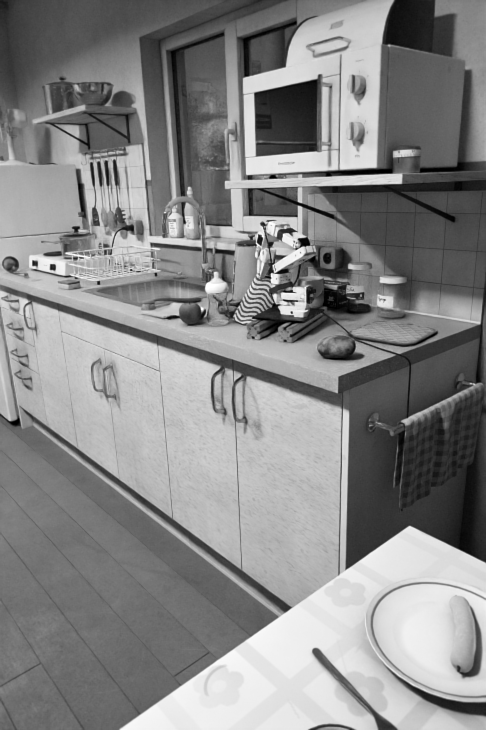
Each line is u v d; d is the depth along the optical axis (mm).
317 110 1316
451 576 822
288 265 1518
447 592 772
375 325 1557
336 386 1210
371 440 1337
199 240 2461
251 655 698
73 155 3232
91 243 2775
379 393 1316
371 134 1270
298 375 1293
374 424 1305
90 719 1453
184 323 1711
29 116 3566
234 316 1689
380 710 620
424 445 1348
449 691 622
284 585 1599
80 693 1529
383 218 1734
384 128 1270
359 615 756
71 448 2879
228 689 652
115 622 1773
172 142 2659
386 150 1290
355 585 812
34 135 3574
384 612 741
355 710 621
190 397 1754
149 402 1971
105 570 2016
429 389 1465
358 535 1390
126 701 1500
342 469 1311
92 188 3127
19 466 2804
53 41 3099
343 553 1376
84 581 1964
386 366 1311
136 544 2156
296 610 768
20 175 2991
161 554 2092
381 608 746
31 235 3119
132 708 1479
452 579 816
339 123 1333
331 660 687
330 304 1837
